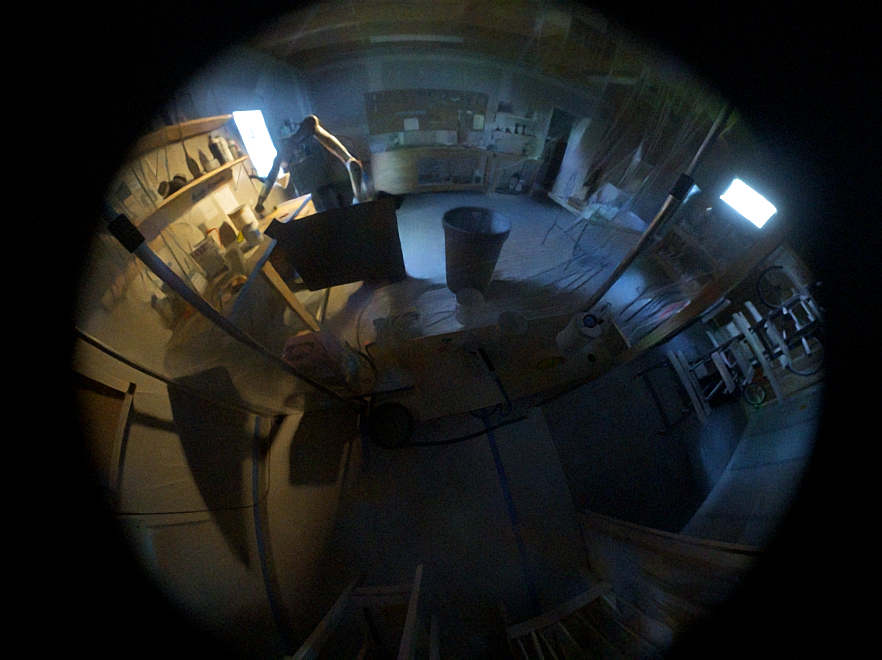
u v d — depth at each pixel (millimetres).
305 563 707
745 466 628
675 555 262
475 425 1231
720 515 503
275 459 1026
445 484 1046
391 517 932
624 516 868
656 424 1193
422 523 924
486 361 575
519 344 640
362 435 1170
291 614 474
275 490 920
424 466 1096
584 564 737
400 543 855
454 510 969
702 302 286
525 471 1083
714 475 856
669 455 1045
